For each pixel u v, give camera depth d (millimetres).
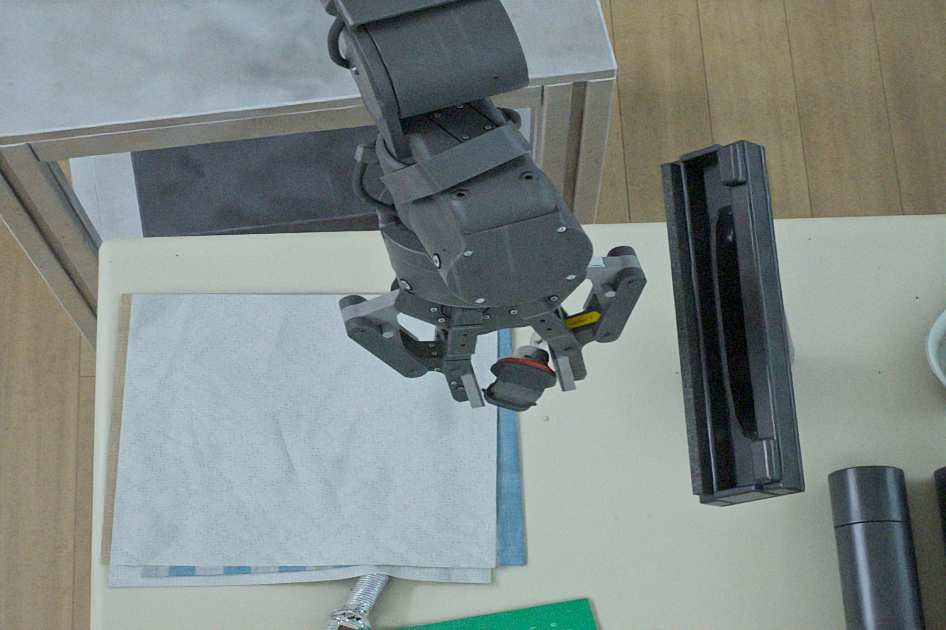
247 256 1166
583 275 958
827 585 1083
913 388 1128
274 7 1247
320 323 1144
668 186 1046
